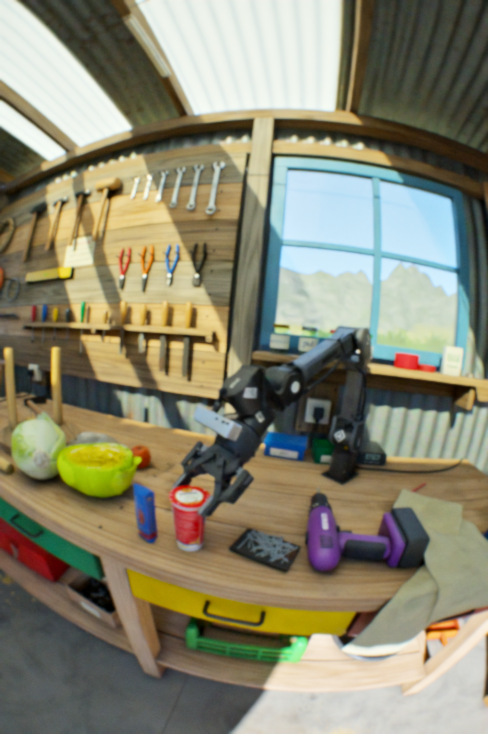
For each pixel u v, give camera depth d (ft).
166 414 3.838
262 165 2.952
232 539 1.543
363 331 2.100
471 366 3.020
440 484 2.242
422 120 2.489
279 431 3.635
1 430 2.161
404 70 1.632
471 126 2.060
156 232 3.313
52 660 1.468
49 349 3.852
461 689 0.932
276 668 1.816
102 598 2.410
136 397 3.919
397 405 3.320
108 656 1.936
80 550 1.517
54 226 3.529
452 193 2.611
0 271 3.882
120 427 3.235
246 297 3.196
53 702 0.789
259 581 1.197
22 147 3.129
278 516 1.836
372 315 3.088
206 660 1.882
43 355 3.895
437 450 3.238
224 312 3.278
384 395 3.322
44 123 2.532
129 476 1.776
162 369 3.386
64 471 1.585
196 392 3.452
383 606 1.029
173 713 1.288
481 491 1.979
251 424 1.555
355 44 1.381
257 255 3.115
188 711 1.363
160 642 2.031
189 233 3.239
